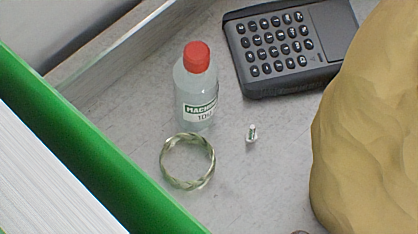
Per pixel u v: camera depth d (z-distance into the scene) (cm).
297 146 83.5
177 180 79.7
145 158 82.6
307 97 85.9
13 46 77.8
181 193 81.1
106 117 84.4
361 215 70.8
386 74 55.2
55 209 47.3
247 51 86.1
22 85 52.8
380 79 55.9
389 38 52.9
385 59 54.3
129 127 84.0
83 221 47.0
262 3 89.0
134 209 52.7
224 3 90.6
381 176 64.7
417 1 51.1
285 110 85.2
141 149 83.0
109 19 86.8
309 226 79.9
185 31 89.0
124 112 84.7
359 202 69.4
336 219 75.8
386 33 53.3
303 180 82.0
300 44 86.6
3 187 47.7
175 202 46.3
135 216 53.6
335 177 69.9
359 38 59.3
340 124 64.4
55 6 78.4
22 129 49.3
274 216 80.3
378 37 54.8
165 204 47.4
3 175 48.1
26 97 53.9
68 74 79.5
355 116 61.8
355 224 72.0
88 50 80.6
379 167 64.4
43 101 51.7
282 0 89.0
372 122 60.8
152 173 81.9
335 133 65.5
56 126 53.3
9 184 47.8
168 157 82.7
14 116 49.7
